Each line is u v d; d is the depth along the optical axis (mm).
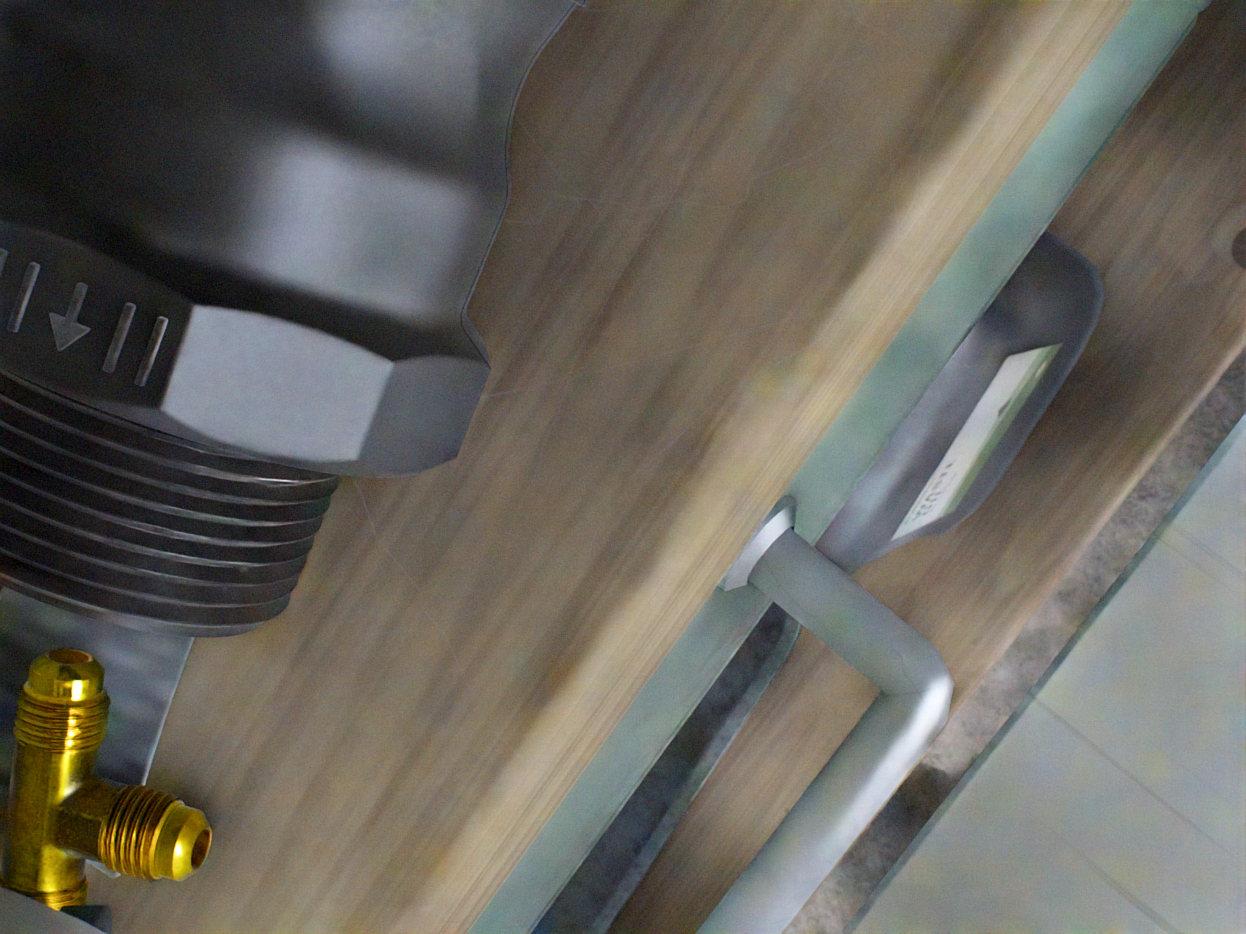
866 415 347
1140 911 339
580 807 373
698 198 221
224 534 200
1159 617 332
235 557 202
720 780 974
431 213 192
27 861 252
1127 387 880
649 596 230
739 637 386
